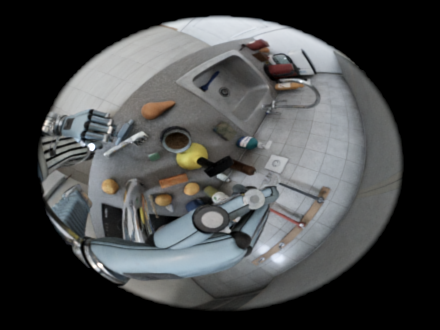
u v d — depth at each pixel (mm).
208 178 550
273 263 231
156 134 342
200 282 294
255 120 584
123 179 317
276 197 84
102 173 256
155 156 356
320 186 299
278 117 558
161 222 469
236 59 367
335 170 274
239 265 301
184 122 383
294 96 521
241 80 581
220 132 453
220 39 520
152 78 229
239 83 602
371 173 113
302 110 457
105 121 140
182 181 457
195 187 483
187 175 477
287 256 223
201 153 430
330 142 317
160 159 385
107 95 525
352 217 122
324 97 358
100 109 557
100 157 239
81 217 65
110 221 290
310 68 305
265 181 424
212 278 296
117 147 256
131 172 331
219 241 52
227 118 481
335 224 185
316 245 184
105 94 500
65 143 128
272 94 577
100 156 238
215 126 464
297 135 443
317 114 386
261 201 78
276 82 574
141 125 298
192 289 210
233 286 201
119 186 311
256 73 457
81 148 251
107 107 604
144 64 536
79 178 588
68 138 151
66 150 146
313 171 341
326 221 218
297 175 382
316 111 393
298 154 411
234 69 476
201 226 59
